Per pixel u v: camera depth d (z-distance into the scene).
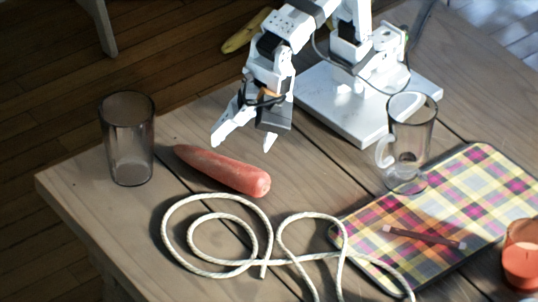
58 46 3.553
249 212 2.077
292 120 2.217
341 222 2.056
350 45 2.139
